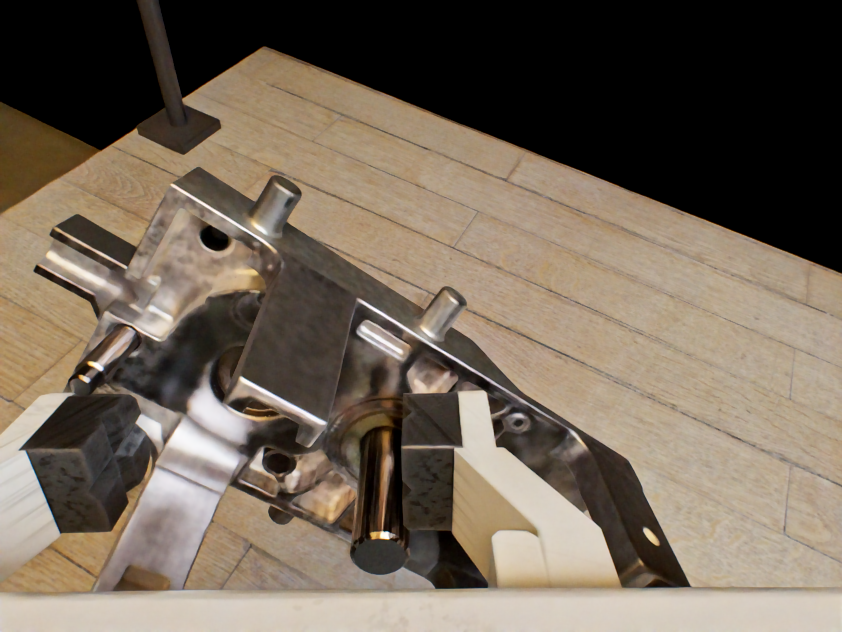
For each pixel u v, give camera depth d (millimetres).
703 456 448
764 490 436
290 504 124
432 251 550
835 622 52
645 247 589
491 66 1075
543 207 609
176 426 113
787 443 464
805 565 405
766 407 484
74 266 106
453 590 56
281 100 672
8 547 87
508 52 1041
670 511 417
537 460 120
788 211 1000
